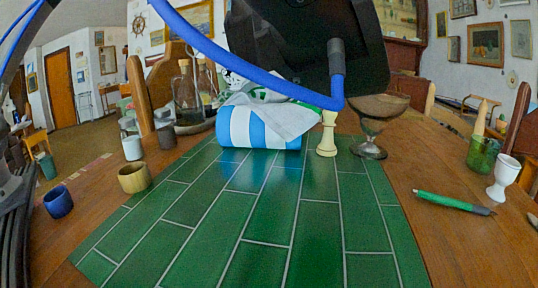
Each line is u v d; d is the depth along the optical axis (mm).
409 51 2144
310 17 96
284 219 201
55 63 2869
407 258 140
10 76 97
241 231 185
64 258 115
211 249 163
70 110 3514
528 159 482
